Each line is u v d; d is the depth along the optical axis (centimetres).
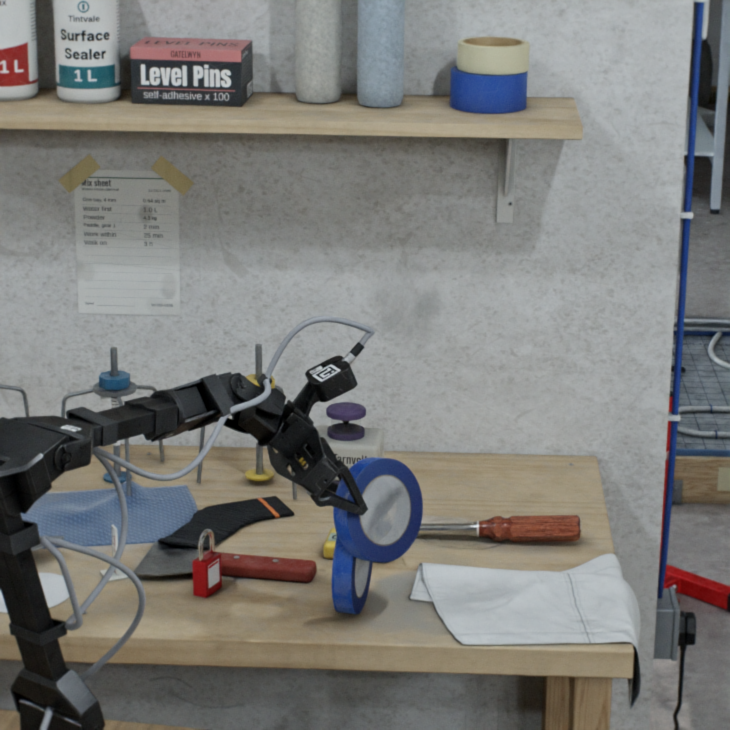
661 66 274.4
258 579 249.4
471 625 236.8
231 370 290.8
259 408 219.2
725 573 449.0
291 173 281.4
